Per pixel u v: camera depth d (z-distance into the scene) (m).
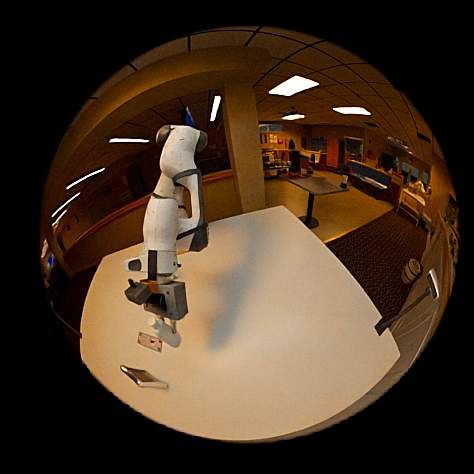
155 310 0.216
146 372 0.178
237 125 1.258
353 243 1.576
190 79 0.544
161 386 0.138
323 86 1.053
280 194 3.156
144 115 1.294
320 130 5.681
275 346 0.321
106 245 1.707
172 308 0.216
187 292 0.521
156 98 0.645
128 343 0.265
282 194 3.146
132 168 4.523
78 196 2.568
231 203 2.192
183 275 0.600
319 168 5.337
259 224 0.873
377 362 0.118
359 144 6.420
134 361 0.201
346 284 0.446
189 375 0.228
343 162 5.328
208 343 0.342
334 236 1.758
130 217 1.690
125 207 1.553
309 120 4.715
